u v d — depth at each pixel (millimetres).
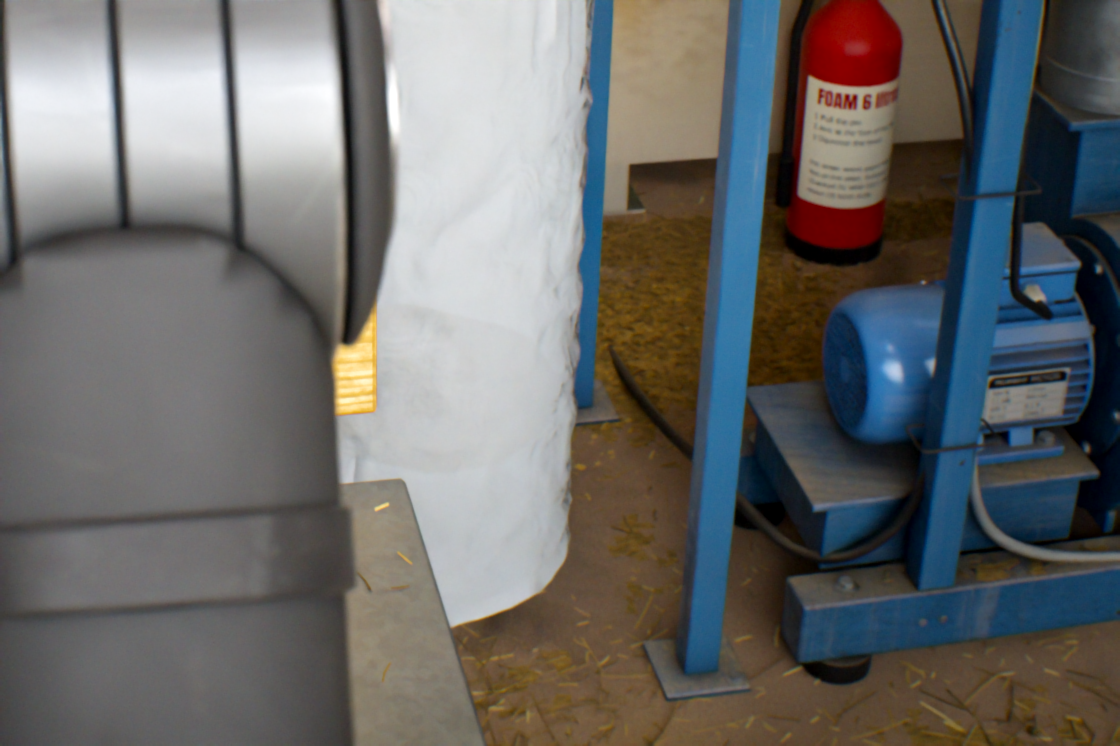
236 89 347
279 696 338
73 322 342
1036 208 2414
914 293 2267
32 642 336
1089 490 2315
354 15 355
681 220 3260
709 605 2214
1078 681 2225
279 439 347
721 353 2078
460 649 2320
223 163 347
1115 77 2274
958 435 2129
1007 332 2229
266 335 349
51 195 345
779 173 3119
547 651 2312
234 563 337
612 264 3139
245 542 338
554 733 2185
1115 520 2498
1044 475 2244
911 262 3125
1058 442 2281
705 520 2164
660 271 3116
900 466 2271
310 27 349
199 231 346
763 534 2502
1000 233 2030
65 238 344
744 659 2287
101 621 334
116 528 335
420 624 1023
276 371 349
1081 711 2179
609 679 2264
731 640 2319
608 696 2238
